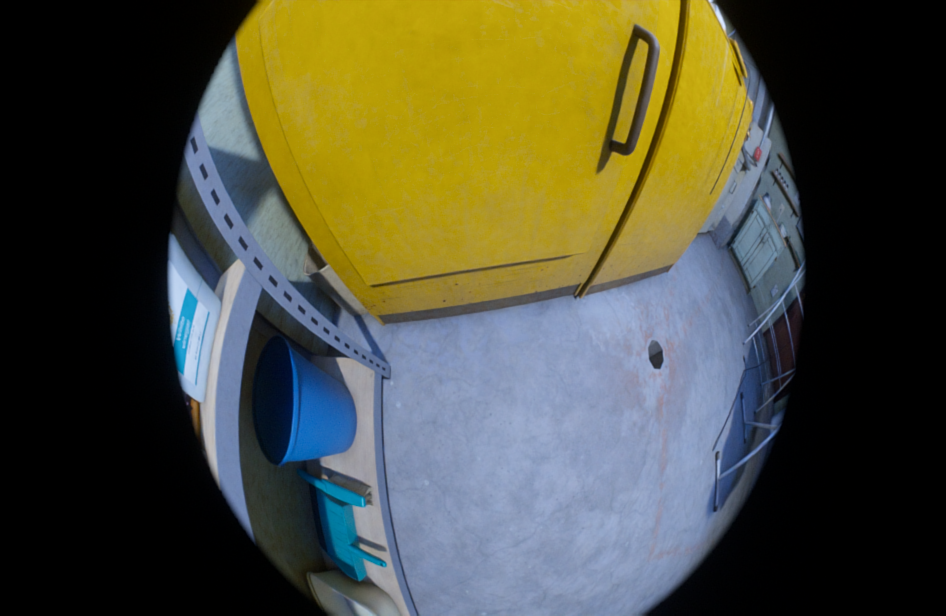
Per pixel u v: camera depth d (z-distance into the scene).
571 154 0.214
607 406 0.453
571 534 0.246
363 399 0.391
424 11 0.079
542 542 0.247
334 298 0.506
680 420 0.342
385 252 0.290
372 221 0.241
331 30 0.054
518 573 0.185
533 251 0.352
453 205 0.253
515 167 0.224
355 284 0.389
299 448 0.141
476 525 0.295
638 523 0.185
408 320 0.583
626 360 0.521
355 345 0.366
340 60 0.083
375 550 0.152
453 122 0.172
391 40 0.092
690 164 0.219
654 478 0.265
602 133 0.189
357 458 0.301
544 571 0.177
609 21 0.077
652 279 0.692
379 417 0.397
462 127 0.178
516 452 0.415
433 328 0.611
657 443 0.335
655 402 0.418
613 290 0.671
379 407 0.412
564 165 0.226
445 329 0.610
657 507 0.187
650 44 0.064
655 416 0.391
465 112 0.166
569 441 0.416
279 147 0.122
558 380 0.516
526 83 0.148
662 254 0.505
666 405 0.397
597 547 0.189
